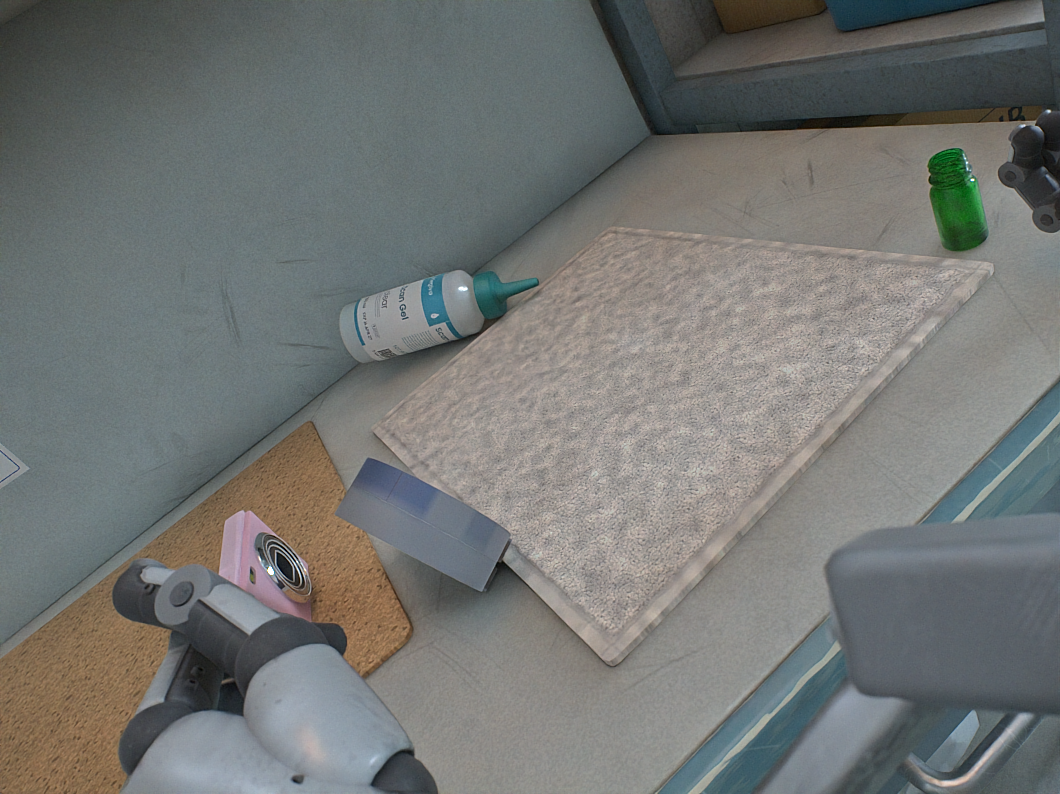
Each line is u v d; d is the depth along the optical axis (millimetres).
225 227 611
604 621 307
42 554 619
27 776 444
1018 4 466
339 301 671
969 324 335
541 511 383
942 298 350
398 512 318
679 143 707
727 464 340
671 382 411
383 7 617
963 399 305
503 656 327
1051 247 346
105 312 589
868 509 288
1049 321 313
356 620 395
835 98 560
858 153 511
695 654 279
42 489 605
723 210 550
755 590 286
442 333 589
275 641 145
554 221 720
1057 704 70
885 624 80
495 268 705
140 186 575
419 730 319
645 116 781
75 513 621
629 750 263
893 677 80
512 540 377
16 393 577
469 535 324
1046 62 420
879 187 463
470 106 674
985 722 802
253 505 571
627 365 448
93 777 409
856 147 519
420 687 338
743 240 492
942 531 84
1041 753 756
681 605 299
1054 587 70
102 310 587
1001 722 281
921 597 78
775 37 671
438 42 646
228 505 595
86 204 562
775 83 599
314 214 640
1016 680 72
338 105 623
